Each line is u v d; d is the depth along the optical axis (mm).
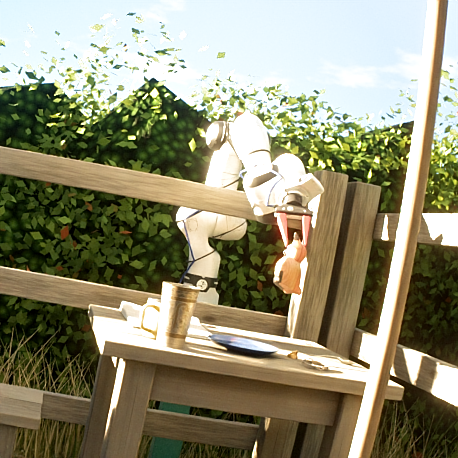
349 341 2221
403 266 1193
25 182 3243
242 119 2259
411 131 3572
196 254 2527
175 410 2533
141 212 3100
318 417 1528
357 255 2214
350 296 2217
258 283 2880
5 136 3216
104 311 1950
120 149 3104
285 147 2988
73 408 2325
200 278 2511
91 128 3389
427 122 1185
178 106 3232
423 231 1883
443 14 1180
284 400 1528
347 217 2239
